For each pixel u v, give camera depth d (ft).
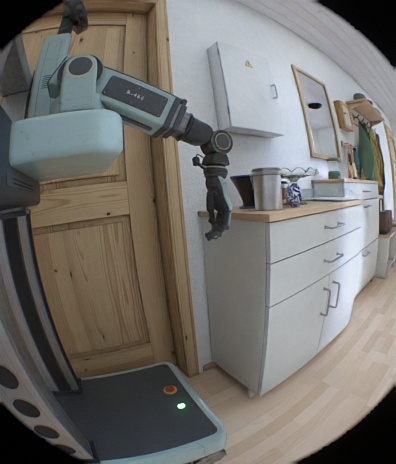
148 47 3.059
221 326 3.263
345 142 5.557
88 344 3.064
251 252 2.537
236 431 2.140
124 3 2.463
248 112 3.283
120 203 3.206
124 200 3.230
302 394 2.574
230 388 3.107
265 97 3.455
